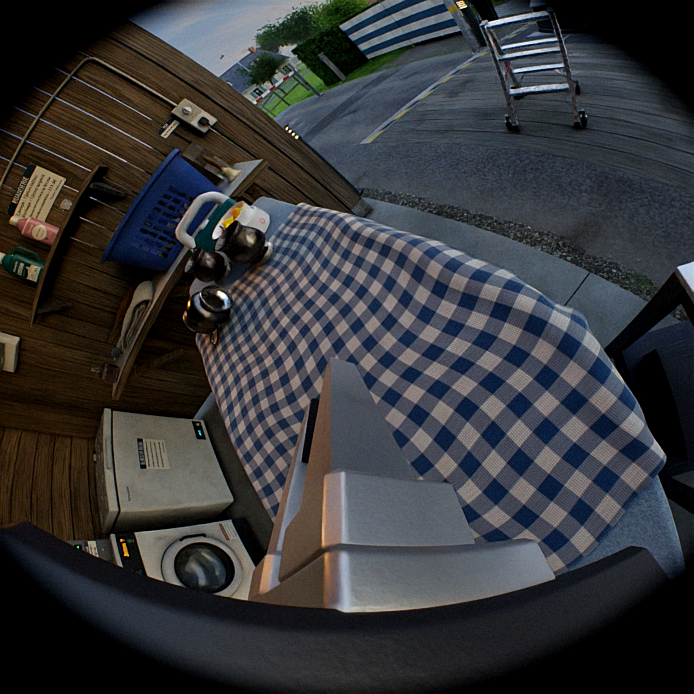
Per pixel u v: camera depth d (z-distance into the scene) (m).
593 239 0.849
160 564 0.811
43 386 1.138
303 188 1.391
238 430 0.344
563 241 0.931
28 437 1.135
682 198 0.592
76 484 1.179
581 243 0.879
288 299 0.375
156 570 0.767
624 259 0.753
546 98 1.131
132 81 0.559
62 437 1.378
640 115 0.705
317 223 0.405
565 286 0.883
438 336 0.228
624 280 0.742
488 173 1.261
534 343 0.177
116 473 1.107
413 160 1.675
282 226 0.475
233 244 0.390
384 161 1.875
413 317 0.249
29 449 1.078
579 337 0.157
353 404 0.055
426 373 0.223
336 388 0.061
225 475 1.692
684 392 0.362
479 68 1.679
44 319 0.976
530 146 1.137
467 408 0.192
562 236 0.938
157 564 0.801
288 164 1.246
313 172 1.349
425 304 0.246
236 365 0.400
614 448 0.120
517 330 0.188
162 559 0.848
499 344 0.194
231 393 0.382
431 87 1.996
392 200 1.641
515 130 1.203
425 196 1.482
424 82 2.132
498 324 0.199
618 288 0.749
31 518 0.780
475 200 1.262
